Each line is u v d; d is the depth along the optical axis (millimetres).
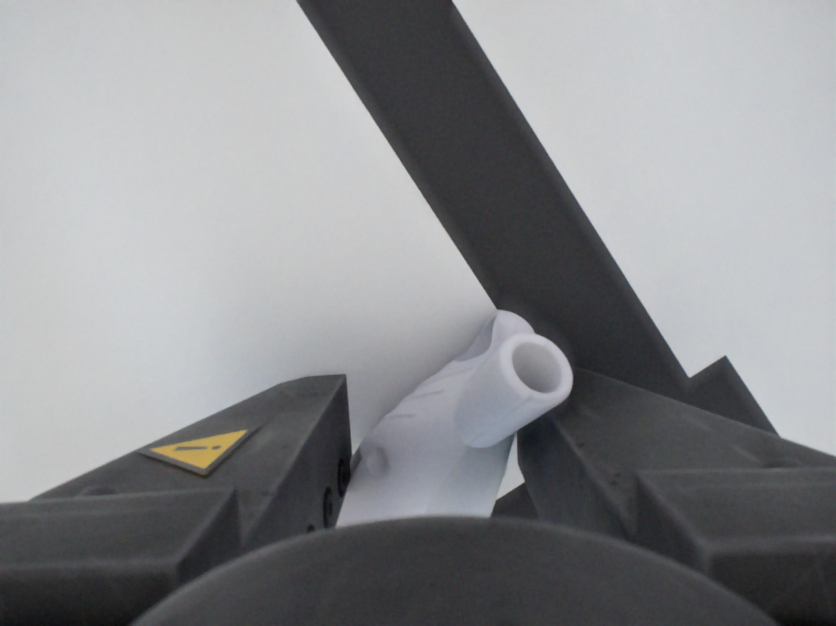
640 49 129
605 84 130
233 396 144
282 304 141
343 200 137
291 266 139
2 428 149
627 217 134
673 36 128
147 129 137
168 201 139
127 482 72
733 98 129
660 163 132
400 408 123
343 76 133
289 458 76
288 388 115
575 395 99
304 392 111
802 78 128
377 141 134
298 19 132
